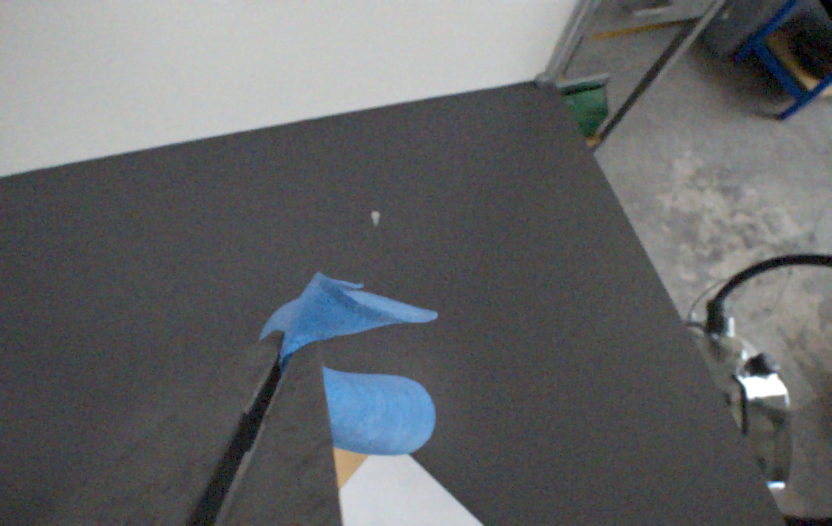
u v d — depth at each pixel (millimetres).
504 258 583
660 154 1805
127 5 420
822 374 1472
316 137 638
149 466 76
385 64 592
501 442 491
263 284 544
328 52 545
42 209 561
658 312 569
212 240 562
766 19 1905
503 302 558
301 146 630
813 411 1417
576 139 675
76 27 424
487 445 489
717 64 2061
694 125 1888
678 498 481
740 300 1562
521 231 602
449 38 581
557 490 475
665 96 1944
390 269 564
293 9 476
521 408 507
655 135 1845
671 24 2150
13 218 553
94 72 476
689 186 1751
